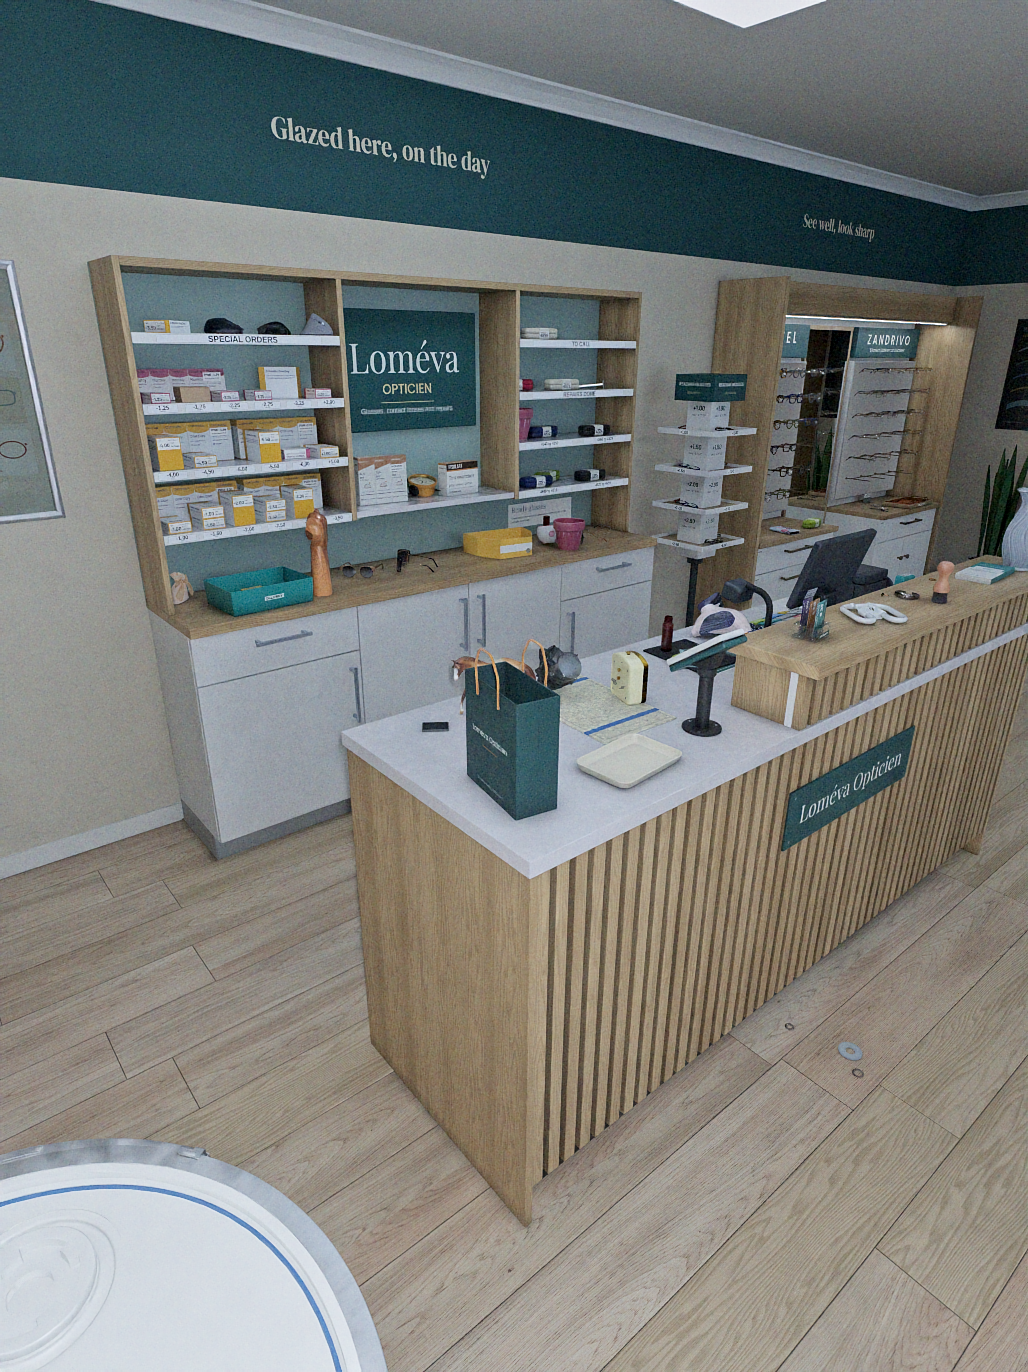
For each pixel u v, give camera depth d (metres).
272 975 2.405
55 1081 2.053
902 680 2.114
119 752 2.978
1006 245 5.484
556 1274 1.628
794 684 1.816
